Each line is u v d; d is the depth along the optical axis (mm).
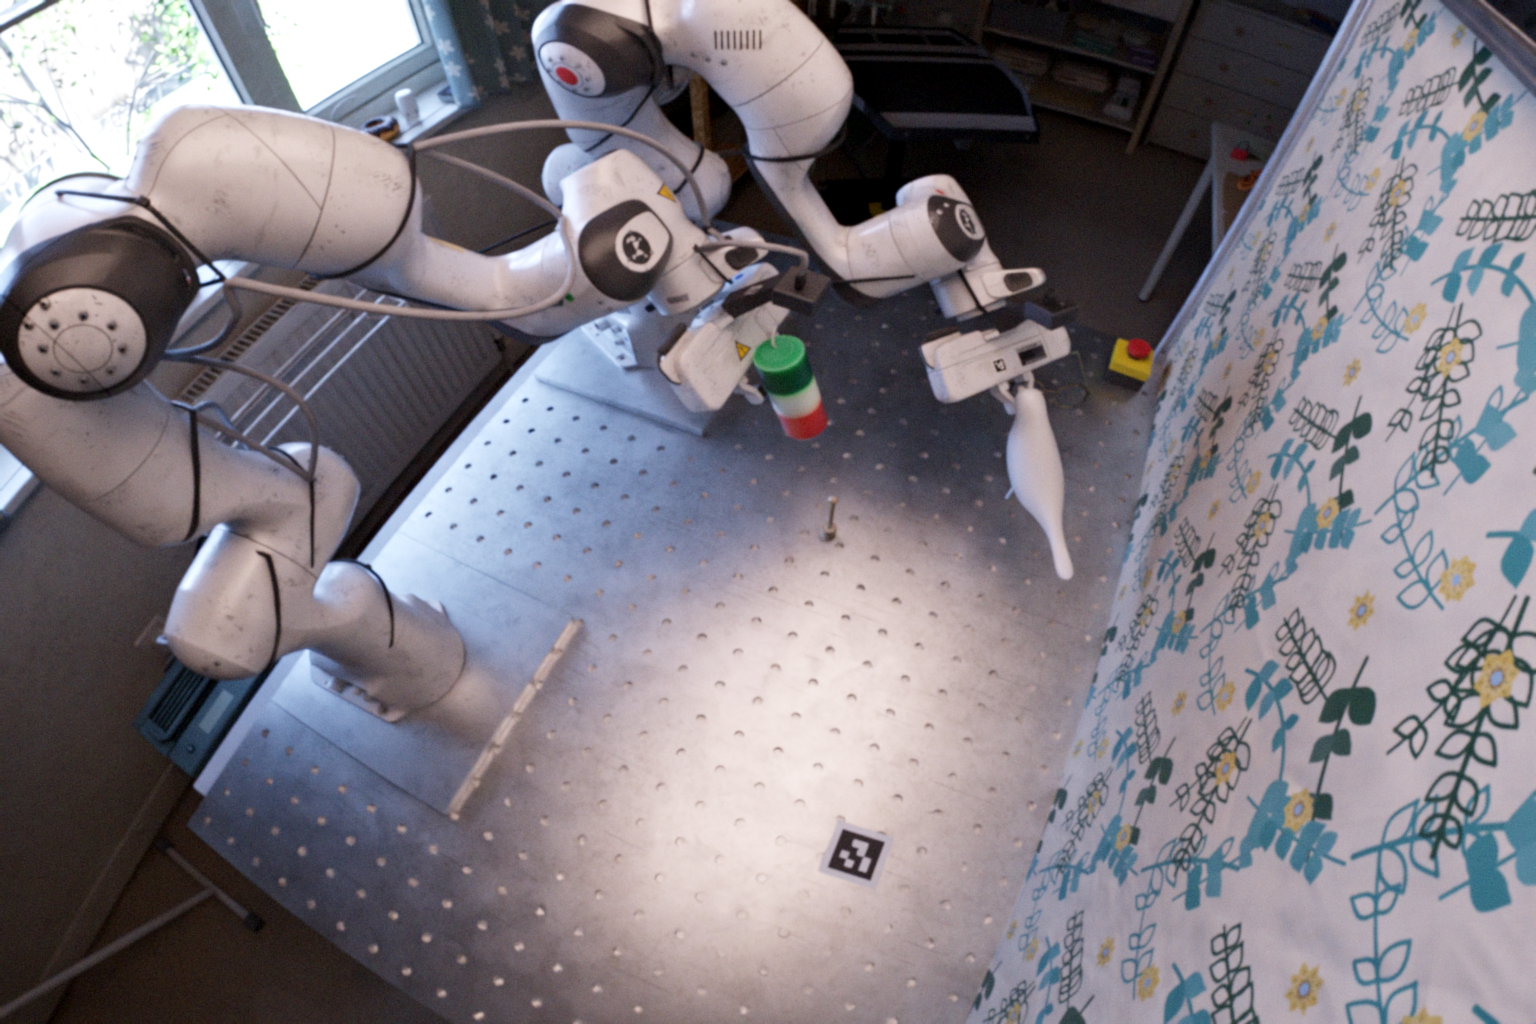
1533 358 270
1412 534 343
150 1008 1085
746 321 737
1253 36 2247
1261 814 378
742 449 1063
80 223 272
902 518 1000
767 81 538
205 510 450
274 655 543
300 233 367
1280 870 330
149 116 927
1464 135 366
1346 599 391
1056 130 2971
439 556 943
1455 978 180
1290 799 357
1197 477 787
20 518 877
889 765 814
